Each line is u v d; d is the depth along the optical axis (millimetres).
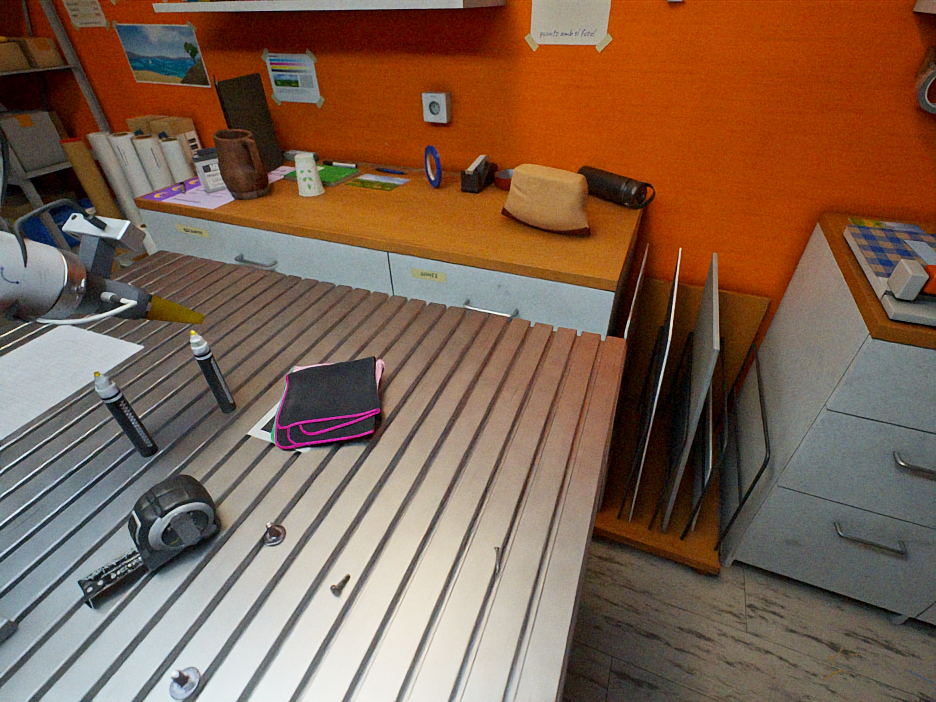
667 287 1521
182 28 1695
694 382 1225
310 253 1267
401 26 1403
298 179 1400
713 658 1195
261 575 476
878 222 1179
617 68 1254
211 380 624
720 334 1544
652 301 1570
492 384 704
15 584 479
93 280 504
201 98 1844
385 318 854
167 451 618
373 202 1363
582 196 1064
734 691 1138
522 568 477
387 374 727
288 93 1680
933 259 946
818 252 1205
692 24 1142
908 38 1017
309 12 1485
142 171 1882
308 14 1490
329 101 1637
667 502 1358
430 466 597
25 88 2206
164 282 980
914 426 903
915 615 1180
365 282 1250
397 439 619
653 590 1333
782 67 1124
